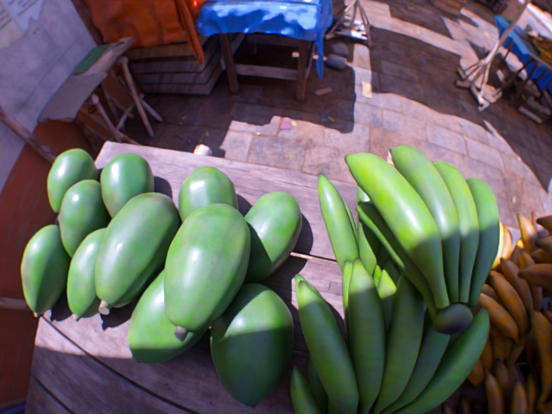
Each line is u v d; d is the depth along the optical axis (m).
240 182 0.512
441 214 0.185
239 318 0.287
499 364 0.250
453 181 0.223
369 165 0.234
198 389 0.357
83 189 0.388
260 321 0.289
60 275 0.377
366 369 0.209
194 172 0.396
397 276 0.302
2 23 0.556
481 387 0.310
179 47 1.436
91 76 1.043
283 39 1.839
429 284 0.176
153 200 0.363
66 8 0.898
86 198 0.384
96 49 1.172
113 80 1.586
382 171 0.221
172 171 0.532
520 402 0.167
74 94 0.997
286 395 0.351
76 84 1.039
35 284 0.327
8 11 0.557
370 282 0.244
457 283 0.166
